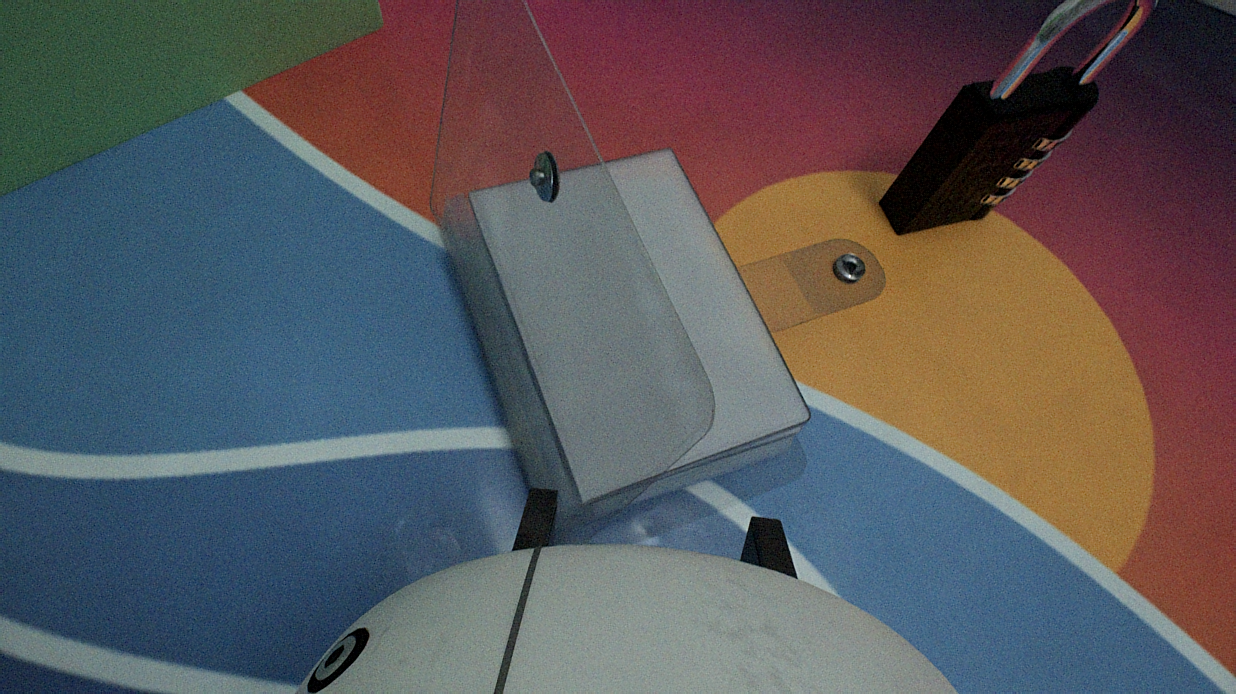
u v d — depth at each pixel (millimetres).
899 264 254
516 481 199
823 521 205
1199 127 313
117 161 231
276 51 251
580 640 52
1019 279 258
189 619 173
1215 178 298
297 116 250
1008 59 318
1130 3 189
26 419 190
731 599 58
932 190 236
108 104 223
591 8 297
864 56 306
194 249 220
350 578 182
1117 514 219
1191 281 269
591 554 64
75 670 165
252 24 237
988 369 238
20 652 165
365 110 255
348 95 258
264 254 222
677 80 284
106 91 219
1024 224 271
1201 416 240
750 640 54
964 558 206
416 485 195
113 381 197
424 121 256
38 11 191
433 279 226
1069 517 216
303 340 211
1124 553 213
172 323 208
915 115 292
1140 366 247
